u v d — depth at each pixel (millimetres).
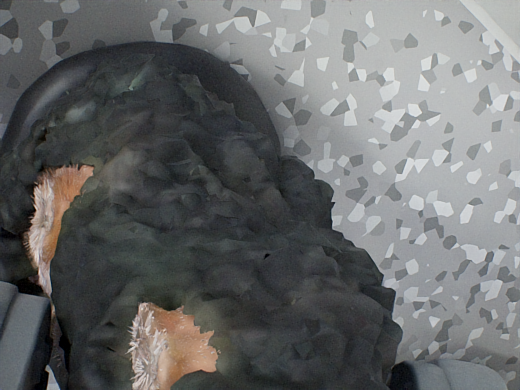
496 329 170
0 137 129
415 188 153
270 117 141
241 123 103
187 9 131
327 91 142
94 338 80
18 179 115
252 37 135
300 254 85
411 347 165
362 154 148
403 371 93
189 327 76
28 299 86
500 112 153
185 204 94
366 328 78
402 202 153
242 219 93
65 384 113
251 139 101
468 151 154
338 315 78
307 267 83
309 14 136
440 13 143
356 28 140
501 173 157
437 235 158
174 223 93
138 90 102
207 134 100
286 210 97
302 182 101
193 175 97
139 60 110
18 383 75
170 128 100
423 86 147
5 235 121
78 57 123
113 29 128
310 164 146
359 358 77
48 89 122
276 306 79
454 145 152
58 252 92
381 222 154
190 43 133
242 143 100
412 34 143
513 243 164
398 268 158
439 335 166
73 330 85
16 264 123
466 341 169
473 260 162
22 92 128
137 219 93
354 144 147
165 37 131
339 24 139
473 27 146
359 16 139
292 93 140
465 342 169
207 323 76
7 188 116
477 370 91
